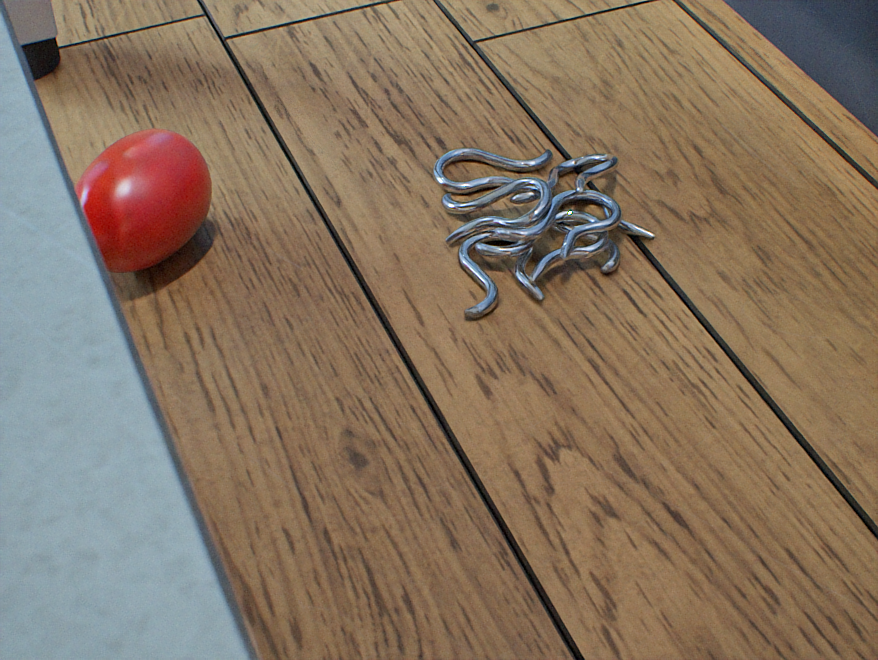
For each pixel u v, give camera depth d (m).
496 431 0.527
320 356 0.560
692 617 0.461
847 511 0.492
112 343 0.216
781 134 0.662
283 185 0.645
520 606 0.467
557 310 0.576
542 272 0.581
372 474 0.513
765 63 0.708
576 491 0.504
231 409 0.540
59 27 0.760
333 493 0.507
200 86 0.710
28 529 0.189
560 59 0.717
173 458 0.198
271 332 0.572
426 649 0.456
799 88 0.690
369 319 0.575
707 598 0.467
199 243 0.616
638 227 0.606
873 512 0.491
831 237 0.604
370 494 0.506
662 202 0.626
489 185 0.636
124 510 0.191
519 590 0.472
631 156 0.653
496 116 0.681
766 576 0.472
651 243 0.605
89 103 0.702
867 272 0.586
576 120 0.676
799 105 0.679
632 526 0.491
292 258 0.606
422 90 0.700
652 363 0.551
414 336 0.567
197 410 0.540
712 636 0.455
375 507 0.501
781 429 0.522
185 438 0.529
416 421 0.532
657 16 0.746
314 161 0.659
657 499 0.499
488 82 0.704
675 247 0.603
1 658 0.173
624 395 0.538
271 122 0.685
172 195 0.578
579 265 0.596
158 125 0.685
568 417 0.531
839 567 0.474
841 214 0.616
